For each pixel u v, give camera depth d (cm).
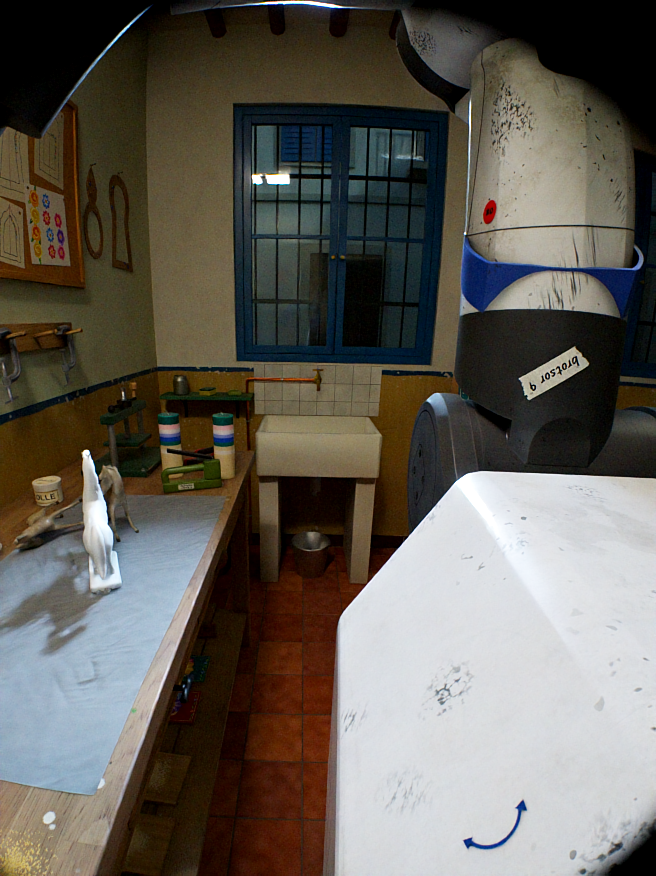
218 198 210.9
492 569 9.5
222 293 227.2
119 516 108.6
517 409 20.9
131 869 87.0
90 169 147.9
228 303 228.9
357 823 7.0
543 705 6.2
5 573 81.9
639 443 21.2
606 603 7.1
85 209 148.4
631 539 9.3
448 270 221.8
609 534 9.6
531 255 19.1
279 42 183.7
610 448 21.1
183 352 237.9
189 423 251.6
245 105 197.3
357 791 7.6
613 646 6.1
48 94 15.5
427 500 23.8
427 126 199.8
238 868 105.1
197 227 215.8
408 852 5.9
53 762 45.2
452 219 212.9
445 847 5.6
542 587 8.0
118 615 71.6
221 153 203.3
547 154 17.6
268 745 143.6
